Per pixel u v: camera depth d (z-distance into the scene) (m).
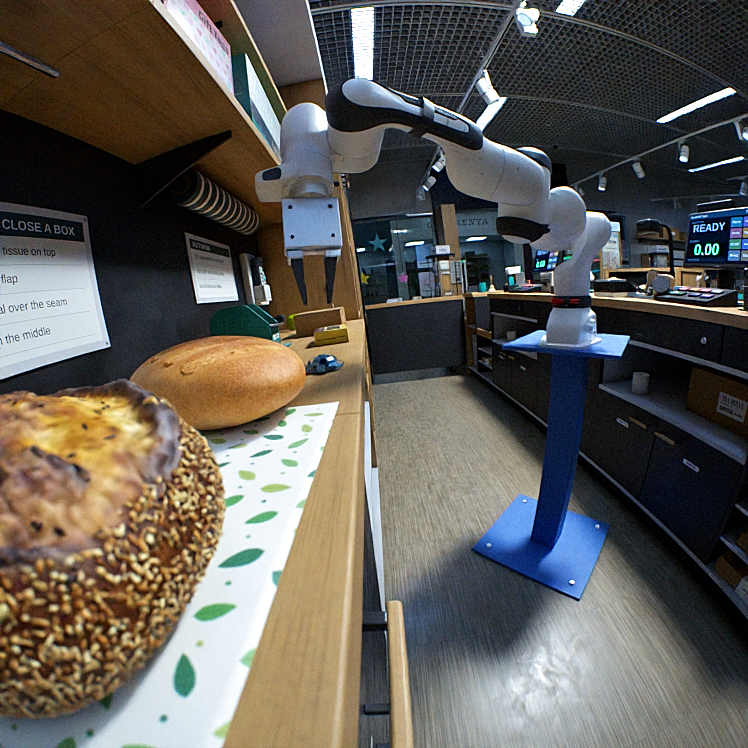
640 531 0.948
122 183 0.492
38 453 0.067
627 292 1.077
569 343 0.750
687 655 0.440
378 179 5.216
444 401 2.756
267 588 0.113
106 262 0.470
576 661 0.599
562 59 1.911
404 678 0.123
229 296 1.002
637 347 1.162
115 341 0.495
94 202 0.425
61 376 0.374
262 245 1.345
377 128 0.387
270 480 0.195
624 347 0.687
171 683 0.072
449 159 0.437
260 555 0.132
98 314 0.449
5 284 0.272
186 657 0.082
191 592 0.089
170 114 0.393
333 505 0.163
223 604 0.106
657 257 3.509
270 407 0.270
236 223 0.867
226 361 0.263
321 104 1.122
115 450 0.086
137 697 0.065
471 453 1.844
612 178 4.664
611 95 2.284
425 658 0.748
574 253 0.729
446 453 1.897
